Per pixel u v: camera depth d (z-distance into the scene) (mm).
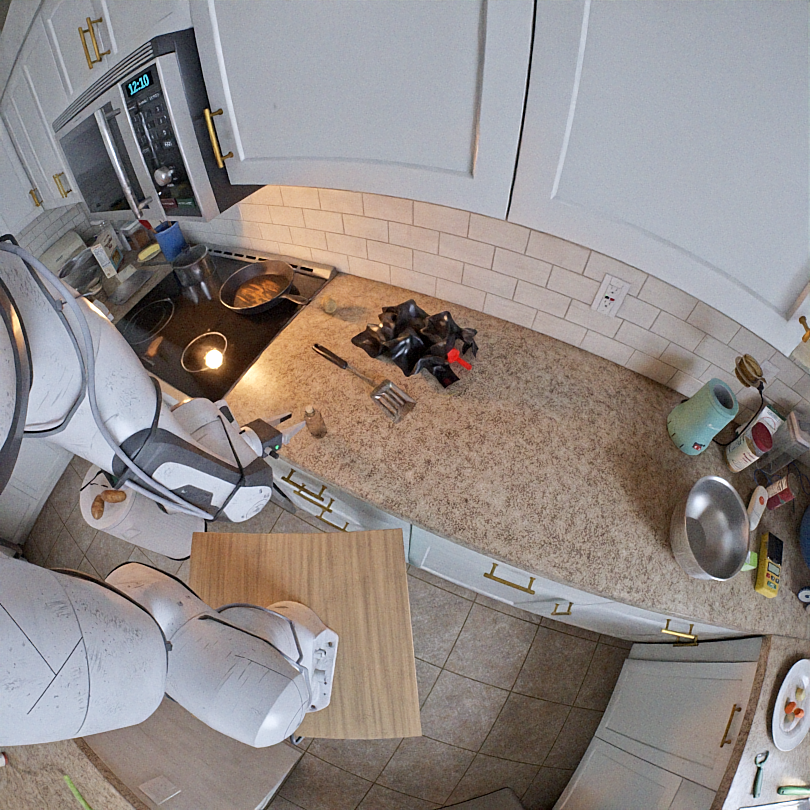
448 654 1197
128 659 121
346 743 962
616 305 729
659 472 680
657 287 634
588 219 364
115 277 1252
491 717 1015
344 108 378
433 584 1376
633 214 329
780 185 166
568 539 616
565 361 873
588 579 565
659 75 173
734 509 523
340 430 771
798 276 217
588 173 321
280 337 940
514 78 260
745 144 166
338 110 384
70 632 91
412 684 476
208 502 313
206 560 598
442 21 229
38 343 120
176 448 240
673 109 196
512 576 742
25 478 1276
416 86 319
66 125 415
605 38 172
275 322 973
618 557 582
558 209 375
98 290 1072
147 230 1384
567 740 893
